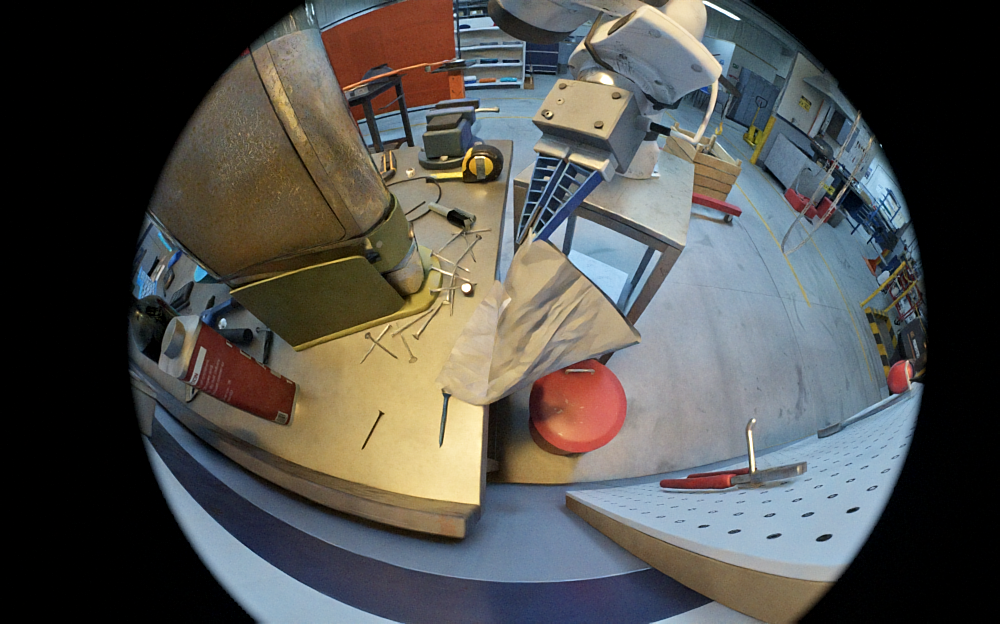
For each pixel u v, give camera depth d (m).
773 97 3.292
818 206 2.456
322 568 0.068
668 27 0.069
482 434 0.265
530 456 1.077
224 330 0.277
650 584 0.083
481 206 0.423
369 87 1.330
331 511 0.168
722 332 1.377
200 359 0.119
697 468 0.902
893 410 0.117
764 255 1.756
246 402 0.176
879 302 1.772
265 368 0.213
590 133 0.144
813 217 2.287
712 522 0.098
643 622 0.052
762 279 1.613
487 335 0.312
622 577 0.099
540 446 1.061
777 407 1.150
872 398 1.091
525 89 3.542
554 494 0.577
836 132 1.428
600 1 0.093
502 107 2.936
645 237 0.510
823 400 1.144
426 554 0.130
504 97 3.229
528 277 0.210
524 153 2.192
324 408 0.263
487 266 0.362
